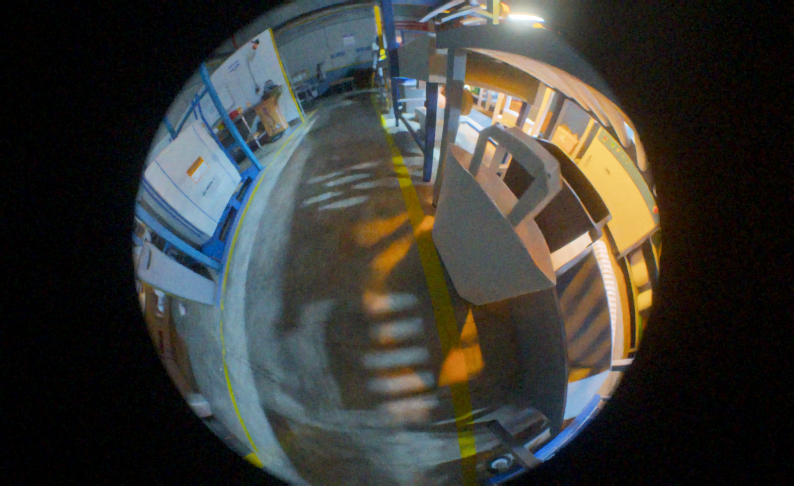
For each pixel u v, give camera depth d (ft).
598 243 1.401
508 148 0.512
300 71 9.503
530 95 1.013
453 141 1.395
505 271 0.839
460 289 1.664
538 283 0.612
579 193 0.876
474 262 1.200
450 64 0.658
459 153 1.102
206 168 1.712
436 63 0.849
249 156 3.455
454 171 1.056
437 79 1.034
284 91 4.602
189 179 1.170
